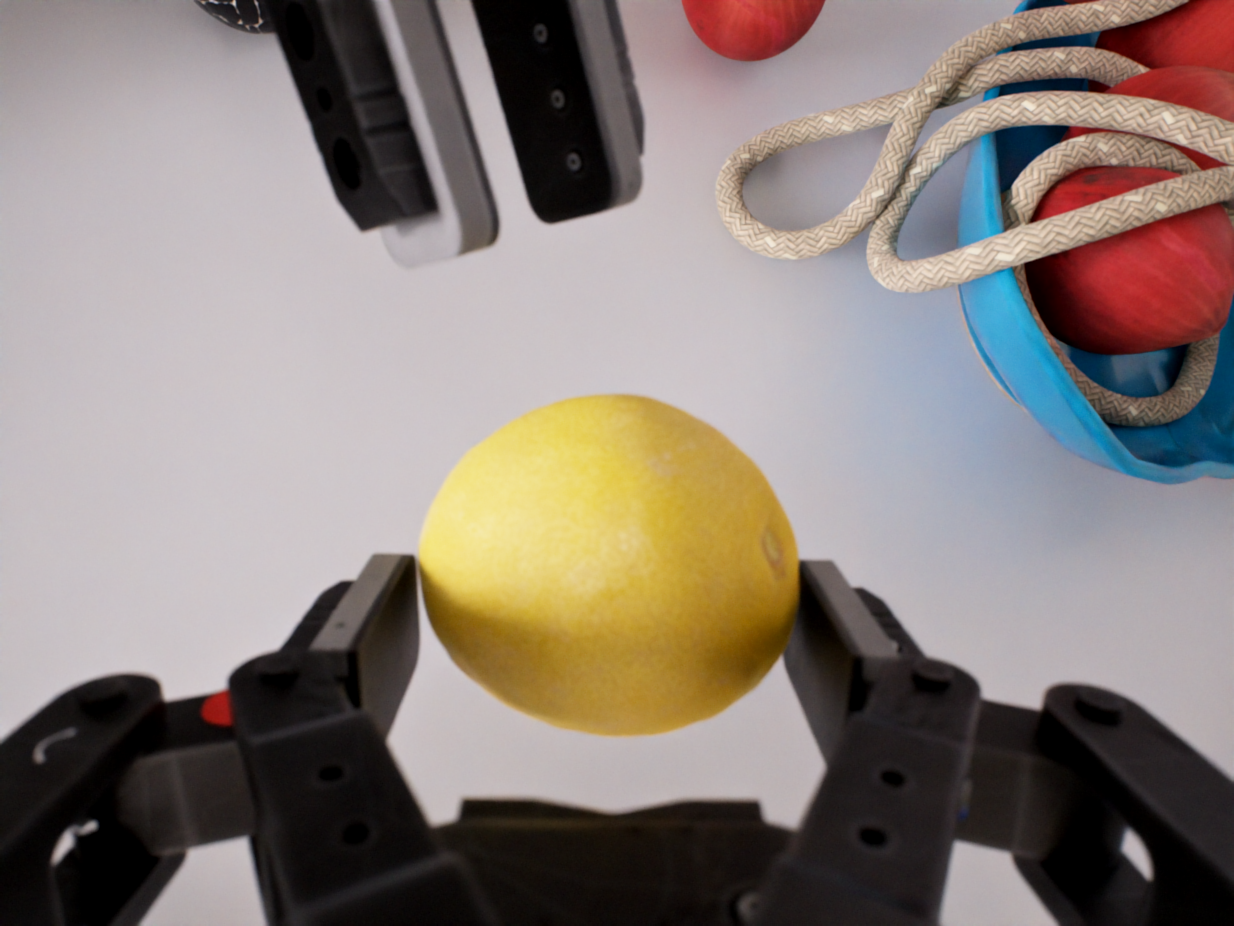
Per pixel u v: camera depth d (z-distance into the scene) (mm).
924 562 313
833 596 130
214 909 218
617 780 254
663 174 368
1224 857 76
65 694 97
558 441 126
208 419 274
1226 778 87
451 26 378
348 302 304
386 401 291
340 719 85
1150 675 314
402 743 245
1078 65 349
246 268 301
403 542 271
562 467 122
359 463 279
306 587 258
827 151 399
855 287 365
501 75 131
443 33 103
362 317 303
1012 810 100
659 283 341
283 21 104
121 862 97
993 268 279
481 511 126
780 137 372
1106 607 323
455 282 319
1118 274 294
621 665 118
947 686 103
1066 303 310
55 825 80
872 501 319
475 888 61
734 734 269
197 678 240
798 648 141
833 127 369
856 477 322
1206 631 328
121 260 291
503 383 305
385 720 126
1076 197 303
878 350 353
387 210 107
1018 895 267
